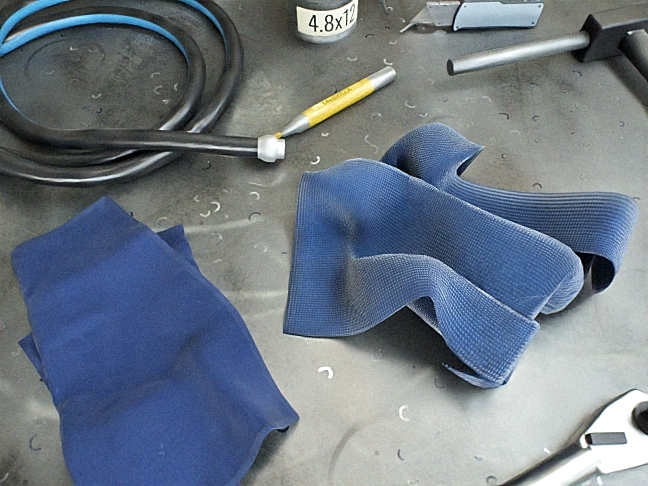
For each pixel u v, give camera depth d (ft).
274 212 1.298
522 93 1.539
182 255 1.179
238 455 0.935
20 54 1.617
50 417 1.026
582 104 1.515
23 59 1.605
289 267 1.213
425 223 1.134
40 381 1.064
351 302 1.098
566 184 1.353
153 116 1.476
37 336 1.065
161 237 1.241
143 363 1.072
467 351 0.966
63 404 1.011
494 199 1.166
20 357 1.091
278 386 1.062
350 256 1.150
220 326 1.069
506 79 1.571
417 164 1.170
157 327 1.108
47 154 1.320
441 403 1.046
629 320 1.147
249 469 0.977
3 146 1.410
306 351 1.103
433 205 1.118
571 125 1.469
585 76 1.581
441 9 1.638
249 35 1.676
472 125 1.466
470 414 1.035
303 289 1.176
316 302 1.156
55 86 1.540
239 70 1.521
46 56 1.613
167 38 1.665
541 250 0.963
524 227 1.000
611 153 1.413
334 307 1.138
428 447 1.001
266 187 1.341
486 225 1.017
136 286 1.163
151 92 1.529
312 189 1.146
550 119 1.481
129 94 1.524
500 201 1.157
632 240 1.261
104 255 1.181
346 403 1.045
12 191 1.328
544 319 1.147
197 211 1.298
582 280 0.964
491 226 1.012
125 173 1.302
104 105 1.499
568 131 1.456
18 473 0.971
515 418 1.031
